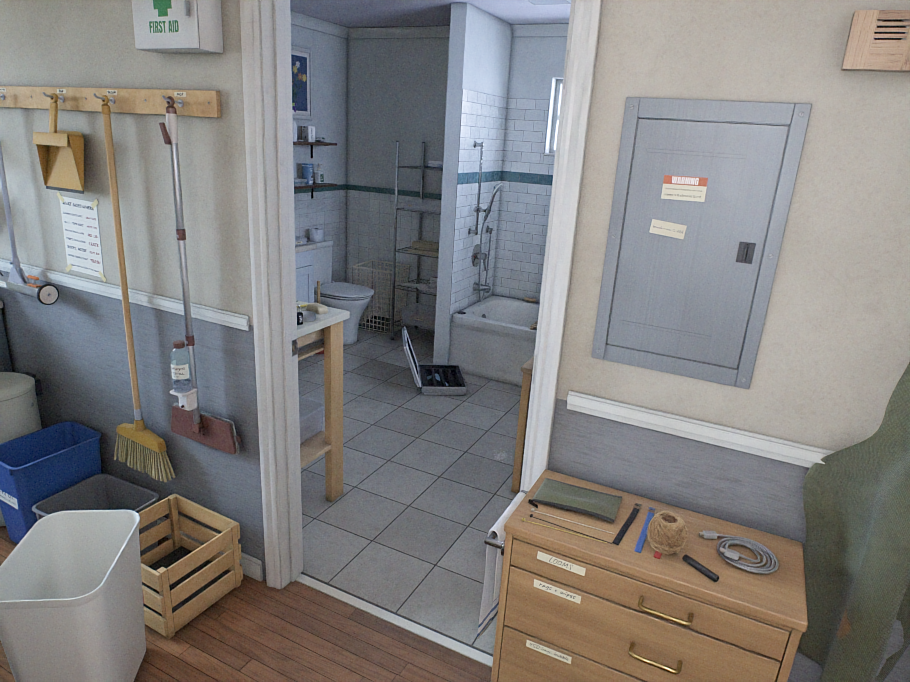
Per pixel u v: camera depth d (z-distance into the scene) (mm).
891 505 1182
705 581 1244
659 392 1465
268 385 2036
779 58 1186
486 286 4659
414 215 5228
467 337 4441
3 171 2309
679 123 1290
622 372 1493
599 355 1502
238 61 1763
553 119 4593
